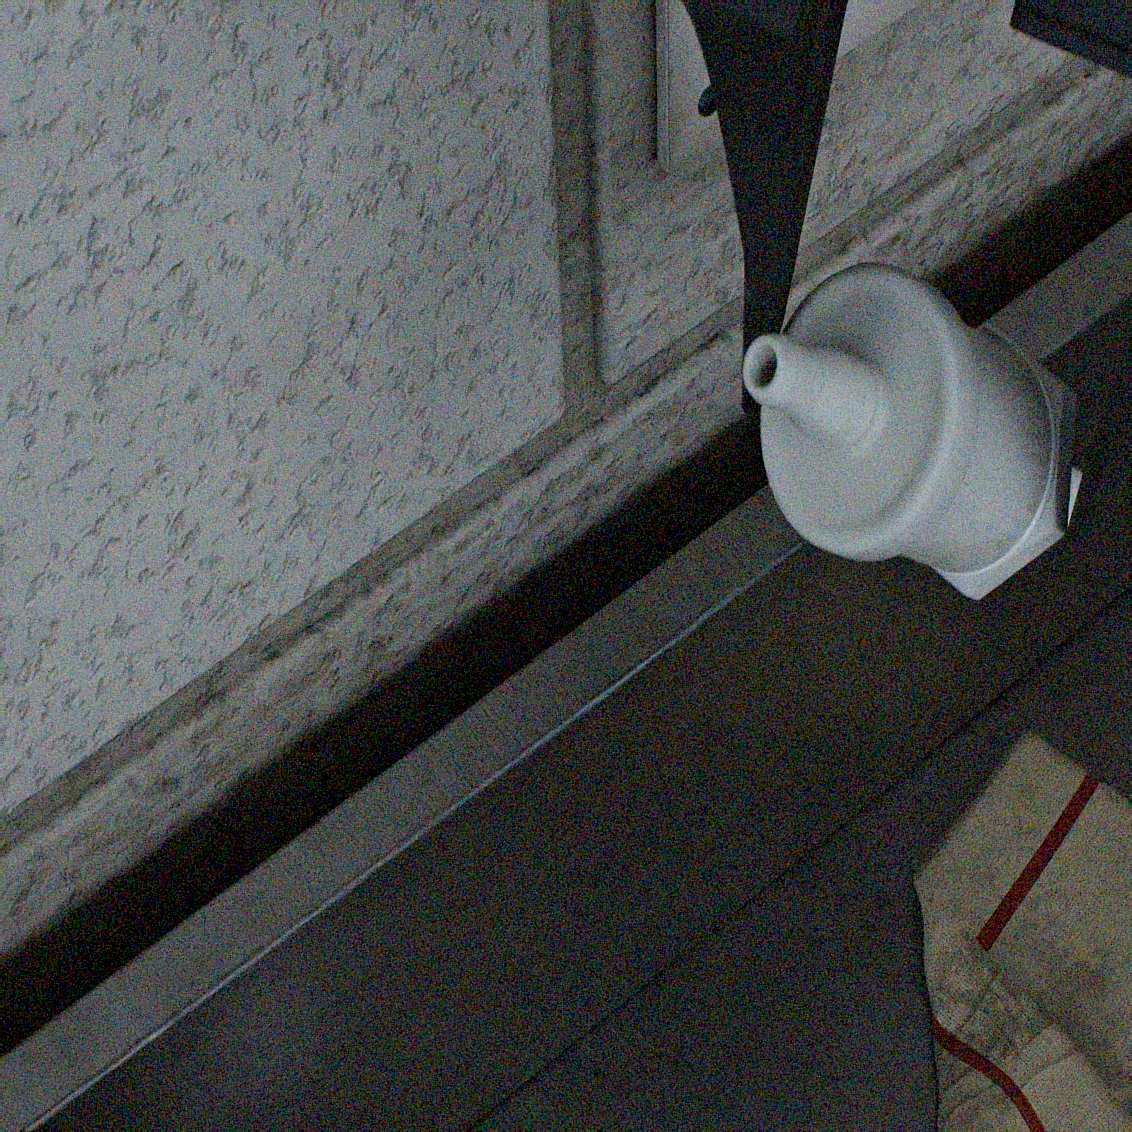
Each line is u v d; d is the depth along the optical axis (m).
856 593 0.697
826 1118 0.712
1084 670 0.785
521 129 0.604
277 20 0.541
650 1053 0.724
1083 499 0.516
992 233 0.749
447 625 0.682
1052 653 0.788
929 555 0.524
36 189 0.523
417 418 0.633
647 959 0.727
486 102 0.592
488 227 0.614
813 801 0.740
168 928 0.673
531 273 0.632
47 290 0.538
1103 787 0.760
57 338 0.547
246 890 0.621
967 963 0.726
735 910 0.744
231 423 0.593
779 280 0.503
